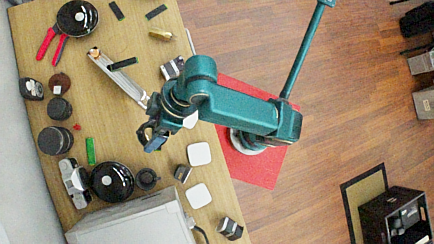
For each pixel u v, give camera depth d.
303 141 1.704
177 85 0.398
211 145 0.777
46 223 0.605
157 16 0.763
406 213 1.602
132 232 0.555
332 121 1.756
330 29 1.797
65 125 0.697
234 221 0.746
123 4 0.744
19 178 0.551
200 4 1.615
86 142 0.701
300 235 1.672
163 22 0.766
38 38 0.688
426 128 1.963
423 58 1.789
